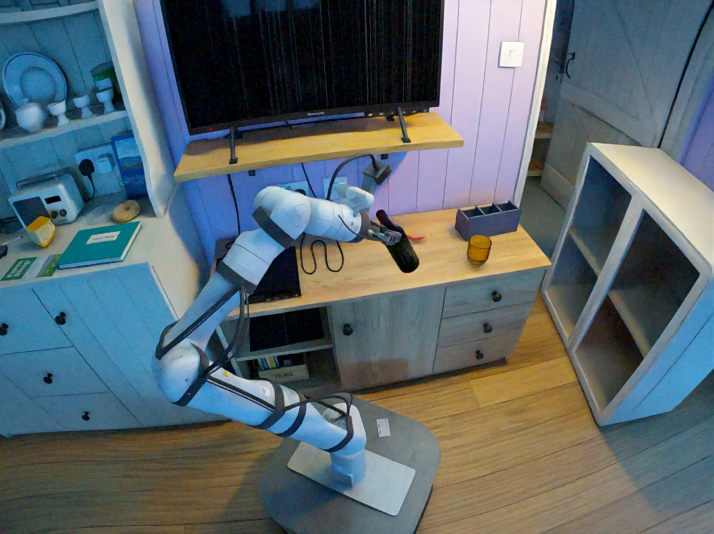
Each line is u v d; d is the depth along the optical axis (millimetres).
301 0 836
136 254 903
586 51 1996
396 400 1548
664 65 1480
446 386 1589
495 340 1505
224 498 1231
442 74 1174
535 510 1165
